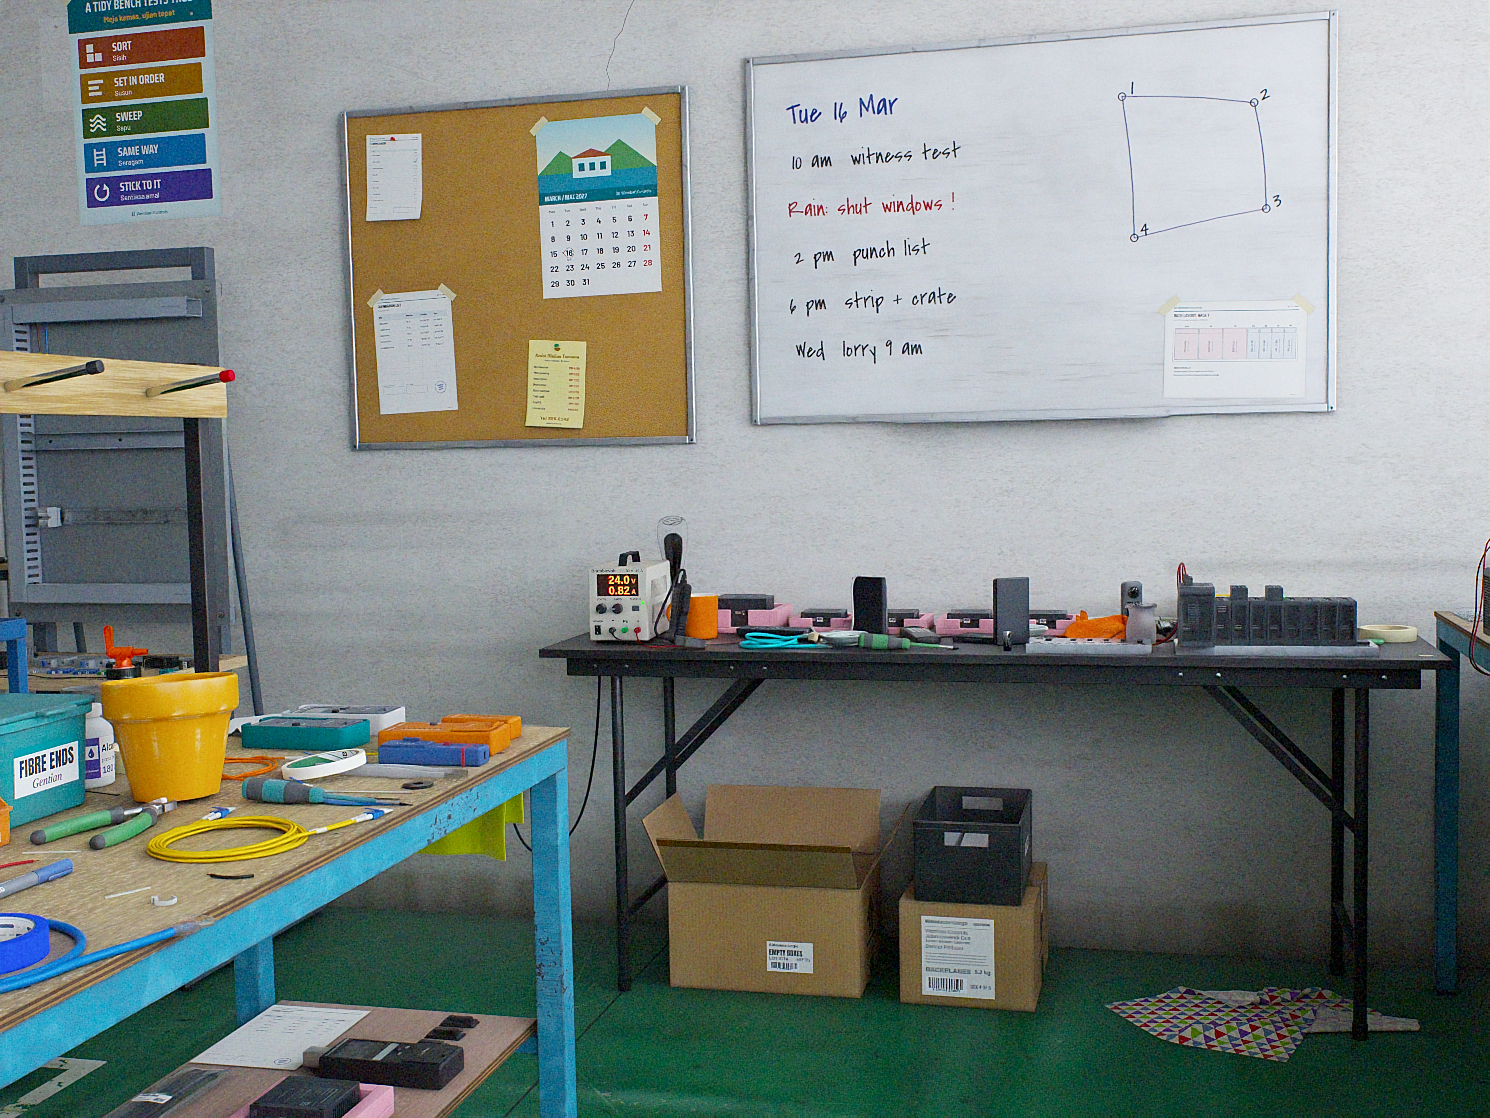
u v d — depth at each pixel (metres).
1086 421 3.583
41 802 1.652
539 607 3.934
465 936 3.851
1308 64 3.406
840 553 3.741
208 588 2.189
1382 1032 3.116
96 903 1.337
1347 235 3.422
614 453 3.858
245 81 4.024
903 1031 3.172
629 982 3.442
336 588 4.064
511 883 4.005
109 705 1.685
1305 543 3.488
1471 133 3.349
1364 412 3.440
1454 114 3.355
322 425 4.041
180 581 3.749
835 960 3.371
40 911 1.317
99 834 1.525
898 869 3.762
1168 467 3.547
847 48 3.652
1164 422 3.542
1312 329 3.442
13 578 3.787
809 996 3.384
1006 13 3.561
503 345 3.894
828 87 3.657
